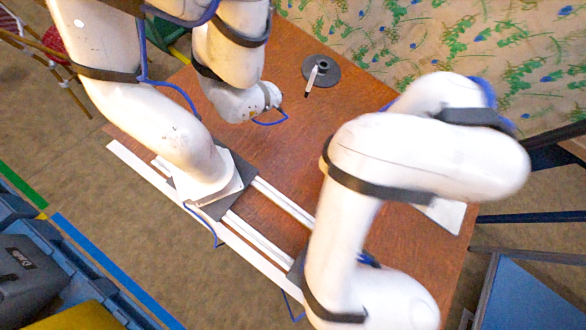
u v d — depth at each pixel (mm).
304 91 694
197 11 159
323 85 703
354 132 173
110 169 1318
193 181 429
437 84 212
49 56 1066
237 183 514
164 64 1646
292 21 789
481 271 1441
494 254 1293
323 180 594
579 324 1179
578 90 473
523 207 1674
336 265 184
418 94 225
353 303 211
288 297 1218
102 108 259
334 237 182
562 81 478
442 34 544
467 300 1360
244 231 488
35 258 944
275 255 481
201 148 282
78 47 212
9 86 1406
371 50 691
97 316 906
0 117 1329
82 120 1399
